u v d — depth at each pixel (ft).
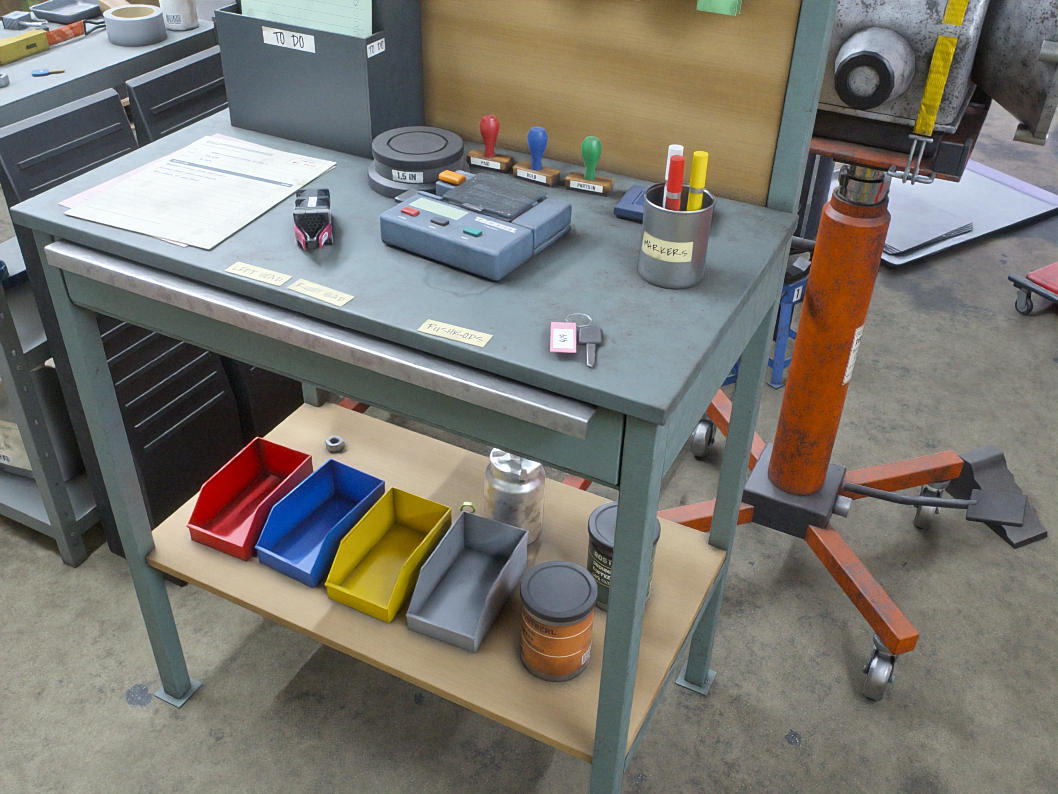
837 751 5.799
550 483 5.877
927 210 11.498
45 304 5.750
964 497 7.498
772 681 6.188
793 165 4.202
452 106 4.830
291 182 4.402
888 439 8.164
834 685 6.175
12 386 5.954
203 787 5.518
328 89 4.554
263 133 4.866
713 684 6.159
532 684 4.721
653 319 3.577
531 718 4.569
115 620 6.449
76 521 6.687
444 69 4.745
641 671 4.797
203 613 6.514
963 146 4.664
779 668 6.270
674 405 3.227
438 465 5.983
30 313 6.291
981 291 10.156
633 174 4.578
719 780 5.630
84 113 5.640
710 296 3.717
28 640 6.302
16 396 5.992
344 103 4.554
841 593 6.791
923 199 11.882
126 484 5.041
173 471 6.433
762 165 4.280
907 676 6.244
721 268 3.892
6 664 6.150
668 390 3.230
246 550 5.278
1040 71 4.432
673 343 3.454
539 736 4.521
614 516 5.000
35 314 6.283
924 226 11.165
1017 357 9.191
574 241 4.043
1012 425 8.357
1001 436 8.233
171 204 4.199
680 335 3.496
